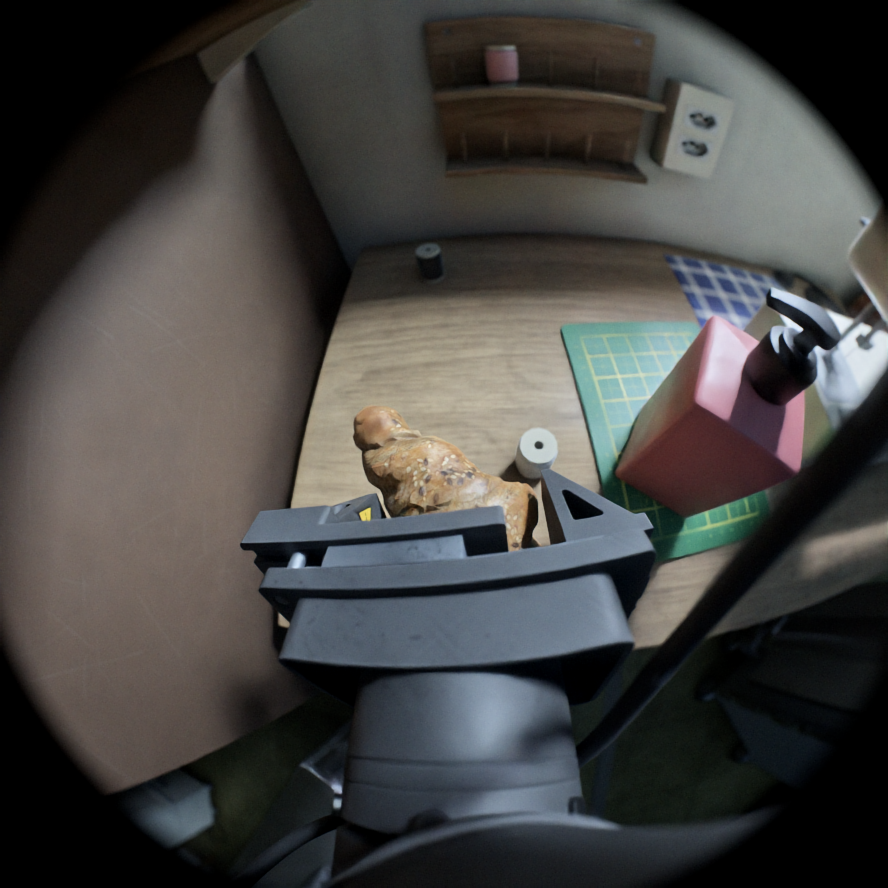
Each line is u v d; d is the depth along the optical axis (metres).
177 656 0.148
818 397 0.166
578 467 0.252
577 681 0.089
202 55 0.085
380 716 0.051
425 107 0.228
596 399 0.269
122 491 0.132
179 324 0.172
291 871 0.168
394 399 0.298
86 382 0.105
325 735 0.748
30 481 0.071
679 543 0.212
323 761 0.290
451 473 0.136
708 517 0.215
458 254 0.373
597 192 0.308
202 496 0.201
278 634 0.272
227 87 0.131
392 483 0.141
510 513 0.127
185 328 0.178
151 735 0.100
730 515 0.211
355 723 0.054
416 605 0.068
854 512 0.178
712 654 0.692
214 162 0.159
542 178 0.304
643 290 0.318
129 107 0.065
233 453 0.239
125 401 0.134
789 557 0.186
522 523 0.128
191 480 0.191
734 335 0.133
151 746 0.095
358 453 0.282
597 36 0.124
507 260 0.358
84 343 0.101
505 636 0.058
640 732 0.640
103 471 0.119
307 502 0.270
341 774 0.277
